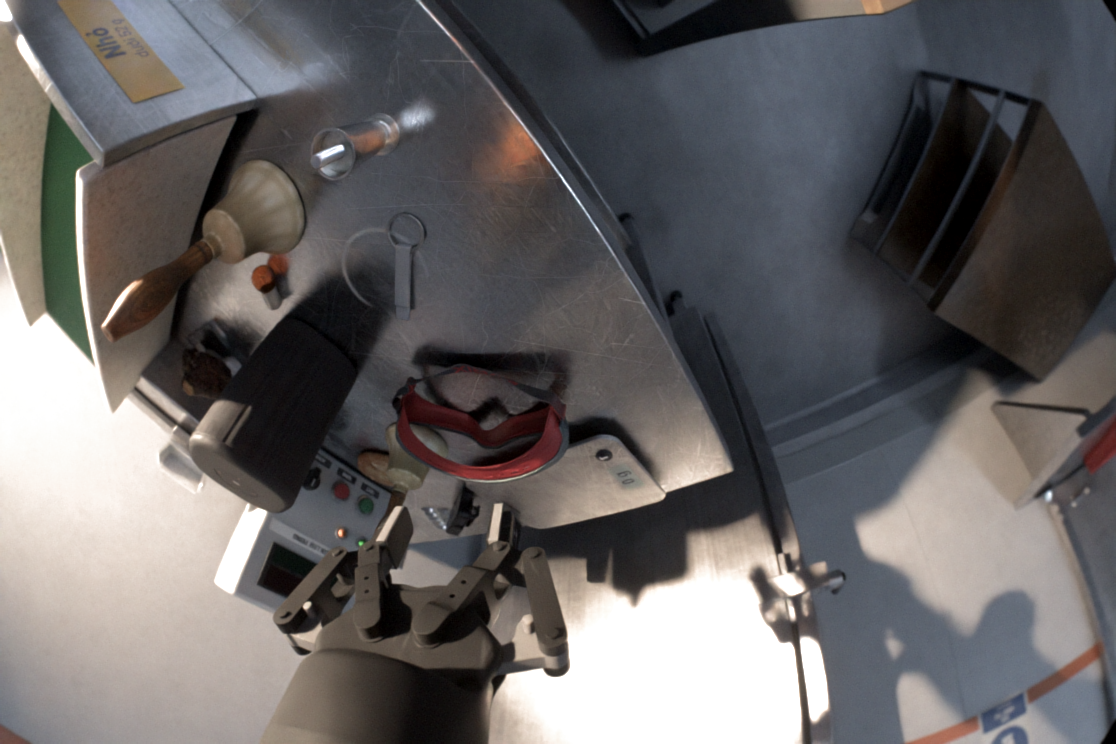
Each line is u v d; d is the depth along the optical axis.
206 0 0.102
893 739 0.456
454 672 0.102
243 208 0.184
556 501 0.459
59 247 0.139
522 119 0.184
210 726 0.269
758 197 0.879
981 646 0.428
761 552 0.504
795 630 0.416
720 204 0.915
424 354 0.320
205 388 0.306
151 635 0.277
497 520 0.192
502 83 0.187
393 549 0.183
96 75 0.060
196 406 0.337
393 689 0.076
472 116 0.182
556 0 0.594
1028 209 0.317
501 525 0.194
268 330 0.314
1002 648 0.361
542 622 0.123
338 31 0.140
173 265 0.145
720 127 0.766
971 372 0.934
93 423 0.317
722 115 0.743
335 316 0.296
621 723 0.436
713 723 0.361
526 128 0.186
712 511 0.612
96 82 0.061
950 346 1.066
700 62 0.658
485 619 0.148
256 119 0.173
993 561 0.551
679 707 0.408
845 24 0.479
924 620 0.644
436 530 0.638
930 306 0.583
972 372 0.930
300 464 0.252
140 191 0.118
